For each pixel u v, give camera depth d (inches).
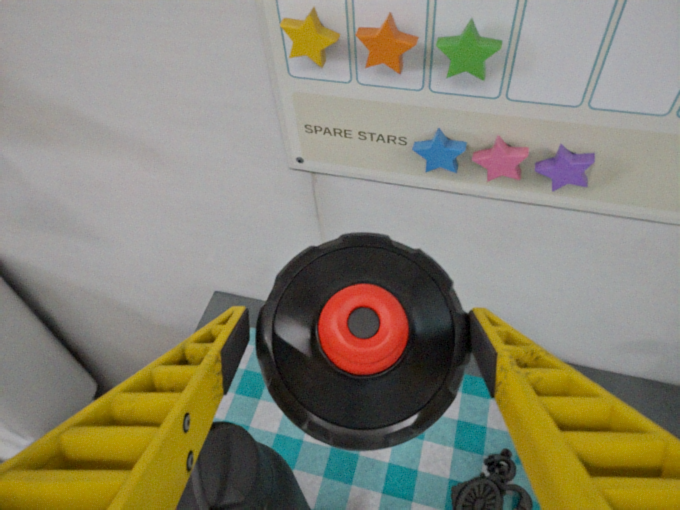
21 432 34.12
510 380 4.96
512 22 11.86
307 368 6.25
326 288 6.46
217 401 5.38
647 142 13.27
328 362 6.08
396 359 5.96
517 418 4.74
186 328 30.35
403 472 19.92
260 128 16.65
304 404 6.24
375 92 14.26
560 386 4.95
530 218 16.55
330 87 14.52
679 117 12.56
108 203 22.35
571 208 15.59
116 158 19.81
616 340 20.28
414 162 15.81
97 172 20.83
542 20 11.66
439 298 6.53
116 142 19.09
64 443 4.04
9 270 30.60
